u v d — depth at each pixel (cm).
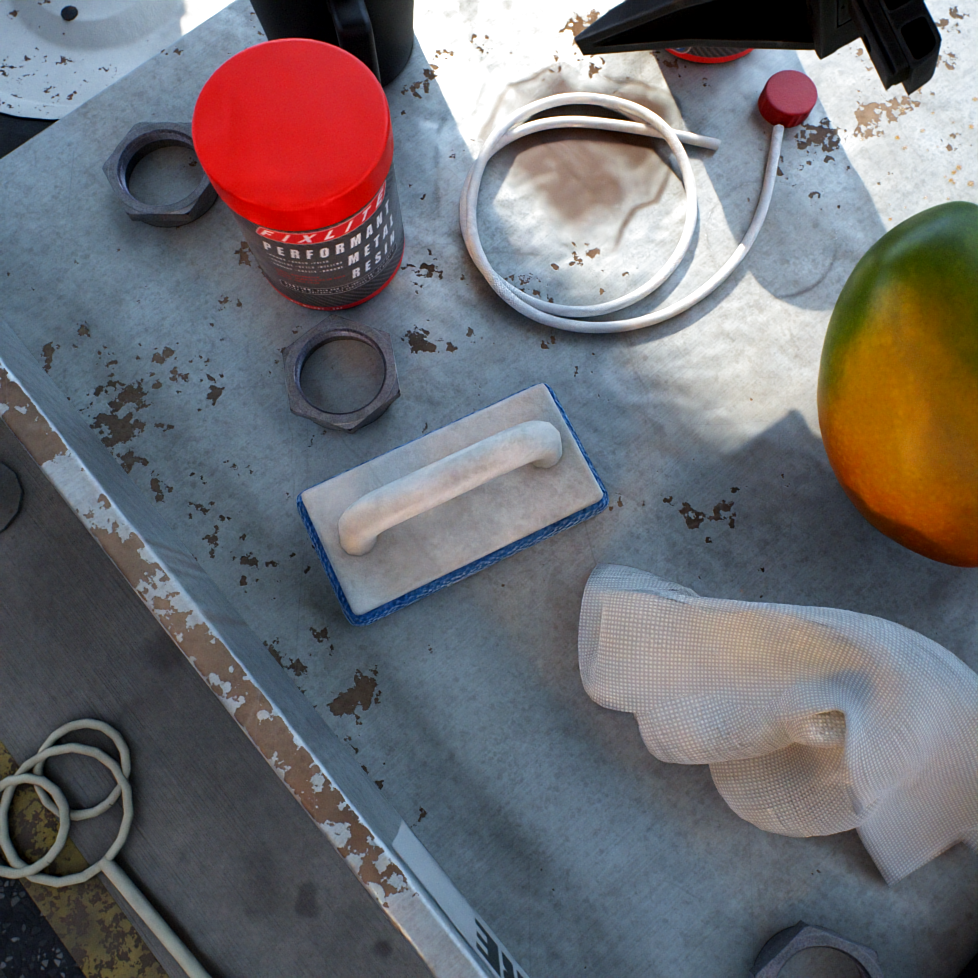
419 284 39.6
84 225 40.1
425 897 28.2
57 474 31.2
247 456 37.6
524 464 31.9
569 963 33.0
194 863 107.0
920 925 33.5
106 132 41.3
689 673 31.4
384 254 36.6
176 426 37.9
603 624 32.6
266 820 108.3
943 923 33.5
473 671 35.6
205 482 37.3
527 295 39.0
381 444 37.8
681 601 31.0
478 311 39.3
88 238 40.0
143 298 39.3
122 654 112.9
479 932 30.7
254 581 36.3
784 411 38.4
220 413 38.1
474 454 31.0
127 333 38.9
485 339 39.0
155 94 41.8
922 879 33.9
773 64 42.6
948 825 33.4
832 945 32.0
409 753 34.8
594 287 39.7
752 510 37.3
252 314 39.2
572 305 39.5
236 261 39.8
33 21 65.0
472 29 42.9
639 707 31.8
